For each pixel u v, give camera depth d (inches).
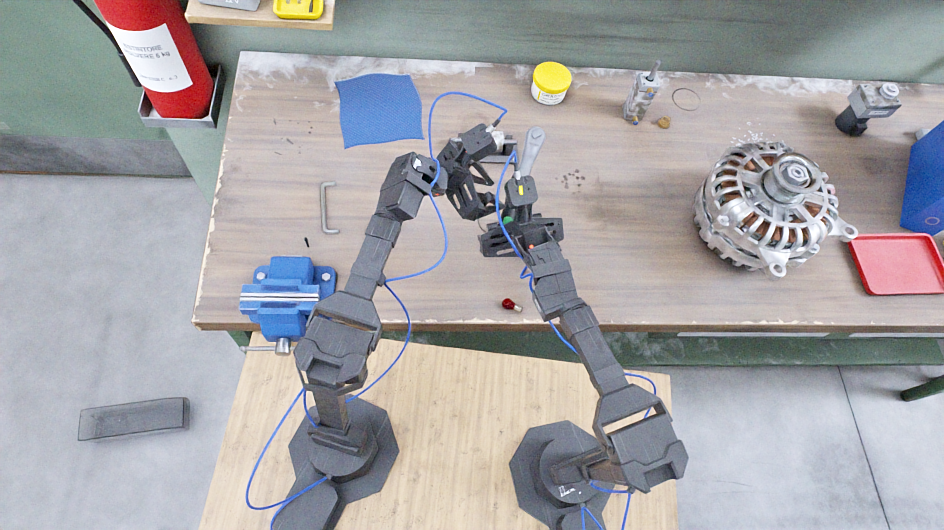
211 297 47.39
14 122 79.52
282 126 55.37
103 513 71.33
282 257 46.48
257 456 44.99
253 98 56.48
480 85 59.87
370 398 47.70
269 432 45.83
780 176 45.80
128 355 79.84
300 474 44.38
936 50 61.87
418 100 58.23
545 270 34.78
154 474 73.73
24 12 63.74
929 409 87.29
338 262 49.79
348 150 54.87
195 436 76.13
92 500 71.83
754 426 83.66
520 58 61.14
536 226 37.51
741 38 59.60
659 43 59.87
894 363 81.29
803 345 81.18
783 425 84.12
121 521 71.14
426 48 59.55
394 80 59.06
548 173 55.86
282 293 42.86
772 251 47.23
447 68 60.46
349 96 57.64
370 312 32.65
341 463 42.27
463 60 61.15
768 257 46.96
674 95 61.76
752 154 49.19
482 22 56.82
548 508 44.97
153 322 82.14
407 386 48.41
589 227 53.64
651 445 30.50
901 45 61.10
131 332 81.25
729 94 62.56
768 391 86.17
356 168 54.09
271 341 44.94
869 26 58.70
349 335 32.02
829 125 61.95
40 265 84.23
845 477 81.69
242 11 44.20
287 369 48.10
